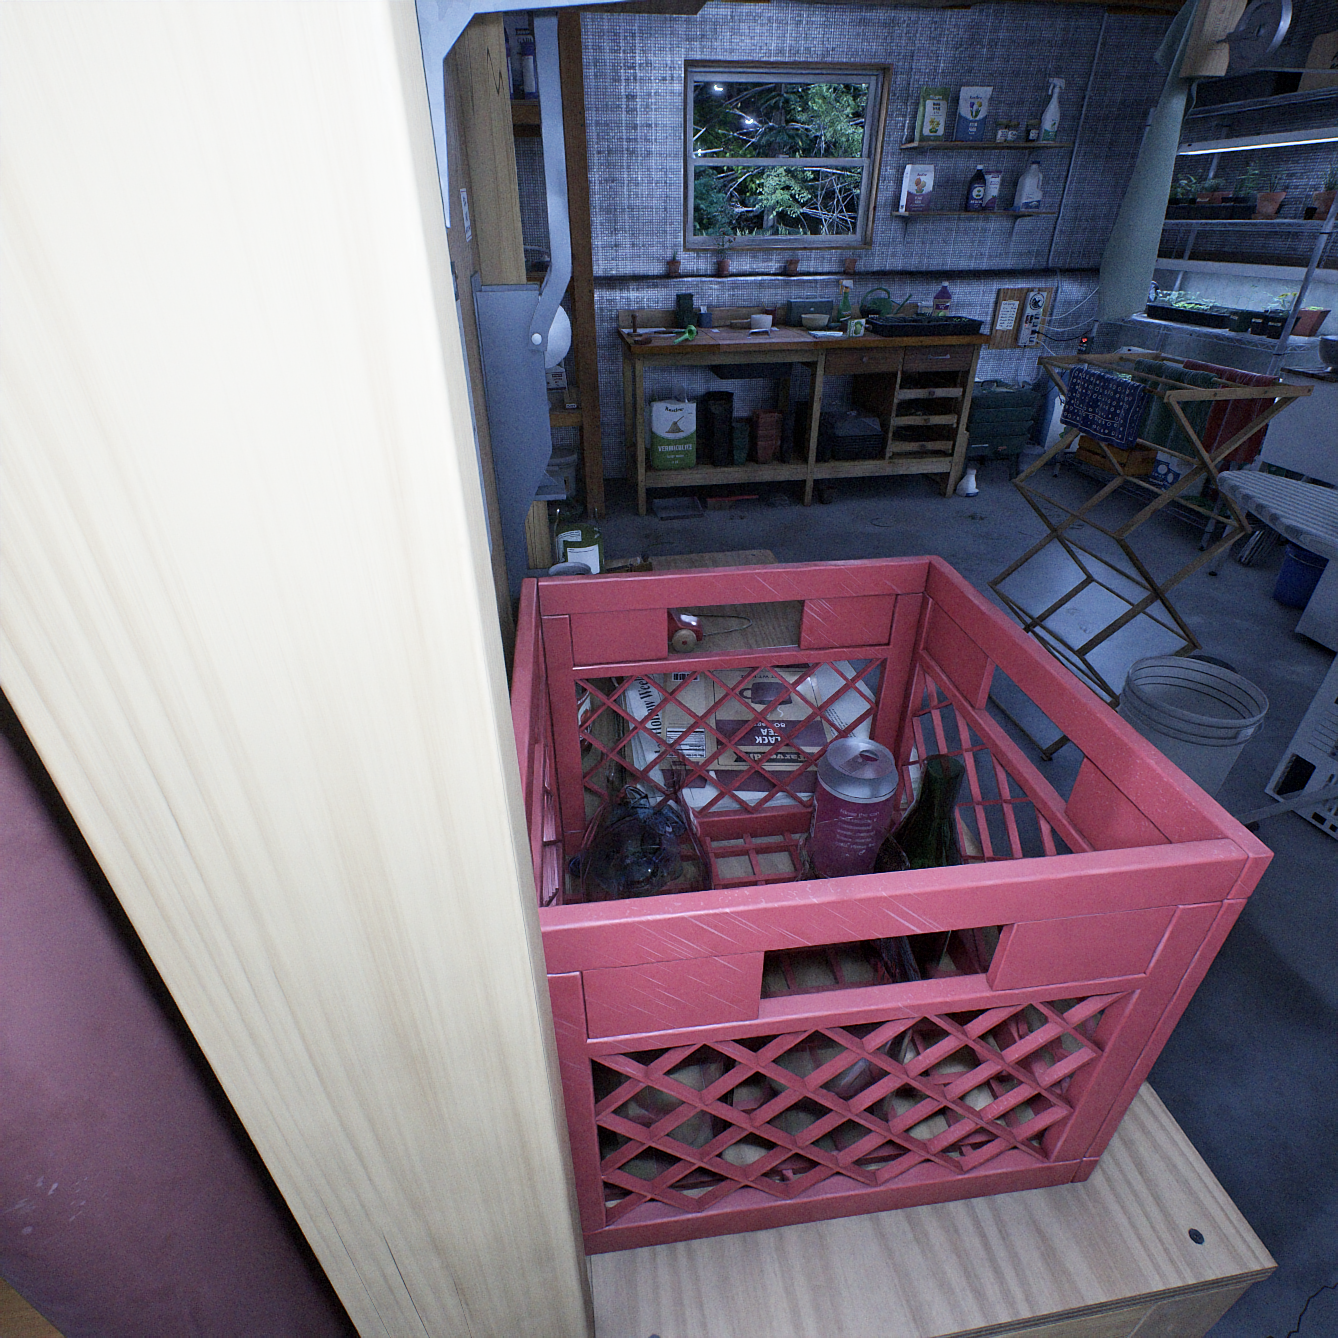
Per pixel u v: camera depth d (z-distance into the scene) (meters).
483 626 0.150
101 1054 0.209
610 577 0.562
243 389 0.119
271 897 0.174
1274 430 2.980
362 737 0.155
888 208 4.207
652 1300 0.413
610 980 0.307
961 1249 0.432
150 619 0.136
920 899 0.304
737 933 0.300
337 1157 0.231
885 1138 0.406
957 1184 0.441
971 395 3.983
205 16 0.096
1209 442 1.989
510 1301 0.301
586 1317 0.328
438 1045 0.211
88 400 0.116
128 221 0.106
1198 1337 0.474
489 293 0.852
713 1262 0.428
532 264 3.744
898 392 3.928
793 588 0.583
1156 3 3.726
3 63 0.096
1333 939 1.670
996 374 4.627
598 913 0.292
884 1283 0.419
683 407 3.856
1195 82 1.758
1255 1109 1.355
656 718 0.864
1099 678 2.078
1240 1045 1.459
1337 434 2.740
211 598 0.135
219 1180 0.258
